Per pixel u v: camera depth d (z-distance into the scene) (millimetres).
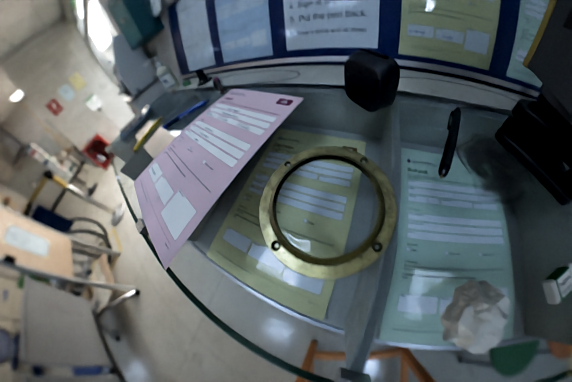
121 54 473
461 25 183
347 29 278
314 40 315
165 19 451
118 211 1015
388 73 150
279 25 322
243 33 363
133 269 651
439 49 226
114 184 1384
